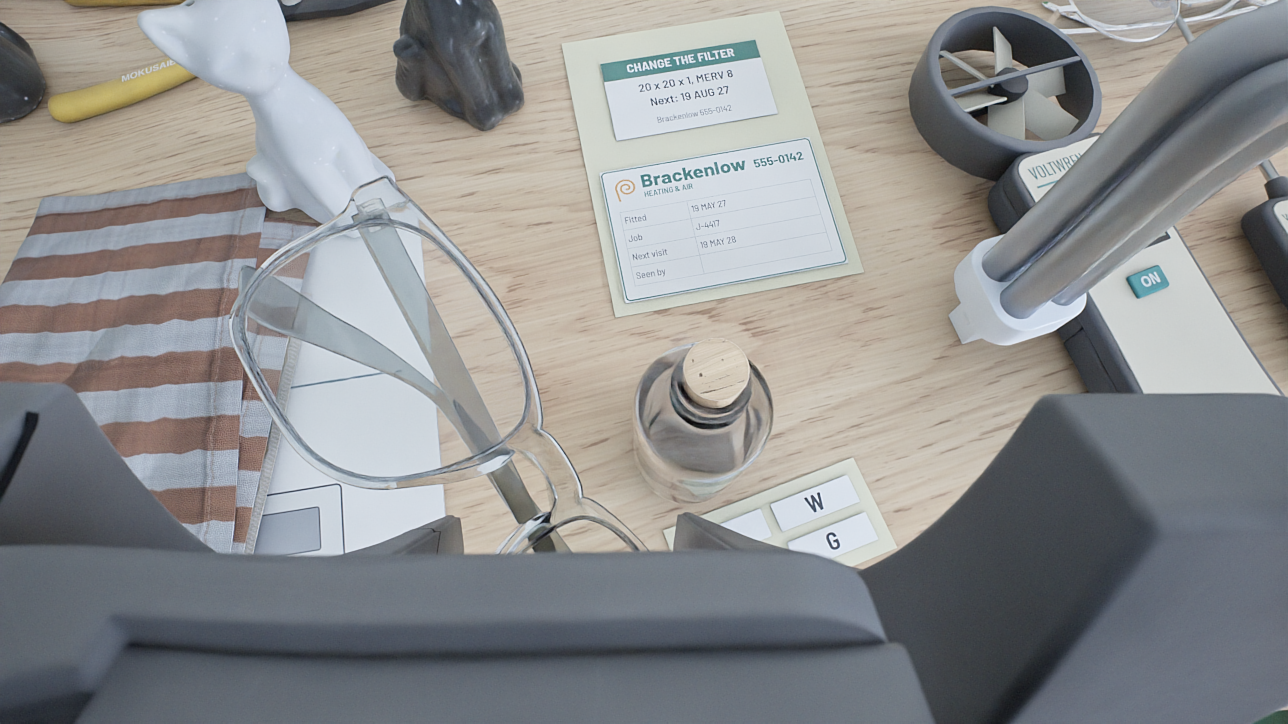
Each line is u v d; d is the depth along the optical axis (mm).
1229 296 273
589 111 300
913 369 264
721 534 115
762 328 269
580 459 253
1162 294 242
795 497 247
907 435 256
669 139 296
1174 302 241
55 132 300
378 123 299
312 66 309
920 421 257
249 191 283
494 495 249
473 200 287
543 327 269
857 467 251
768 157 292
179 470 237
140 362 249
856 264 277
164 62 299
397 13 318
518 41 313
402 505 246
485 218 284
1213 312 240
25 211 287
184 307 256
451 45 255
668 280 274
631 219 283
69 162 295
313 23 317
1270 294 274
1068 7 295
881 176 290
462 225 283
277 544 242
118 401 244
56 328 253
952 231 282
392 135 297
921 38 313
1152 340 237
